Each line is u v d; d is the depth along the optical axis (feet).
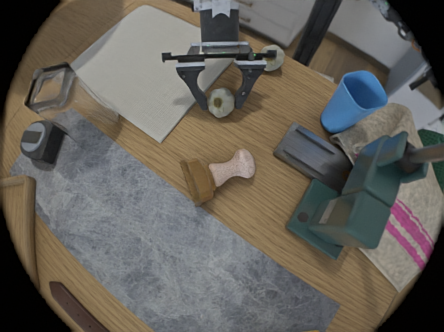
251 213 0.992
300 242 0.952
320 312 0.850
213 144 1.101
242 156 0.928
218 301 0.865
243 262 0.920
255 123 1.146
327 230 0.736
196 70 0.948
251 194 1.020
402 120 0.998
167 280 0.888
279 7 4.232
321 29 1.771
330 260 0.926
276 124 1.146
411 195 0.800
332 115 1.010
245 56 0.948
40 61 1.292
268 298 0.871
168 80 1.210
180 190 1.020
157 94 1.177
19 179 0.944
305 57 2.105
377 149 0.710
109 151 1.075
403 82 3.749
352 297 0.870
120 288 0.868
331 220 0.729
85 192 1.003
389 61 4.795
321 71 5.045
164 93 1.181
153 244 0.936
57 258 0.895
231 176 0.956
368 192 0.652
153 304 0.852
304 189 1.033
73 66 1.253
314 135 1.079
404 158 0.584
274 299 0.870
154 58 1.265
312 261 0.925
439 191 0.812
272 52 0.965
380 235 0.599
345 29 4.923
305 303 0.864
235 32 0.861
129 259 0.911
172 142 1.100
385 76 5.102
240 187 1.030
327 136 1.130
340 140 1.037
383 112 1.135
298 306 0.860
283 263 0.922
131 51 1.284
